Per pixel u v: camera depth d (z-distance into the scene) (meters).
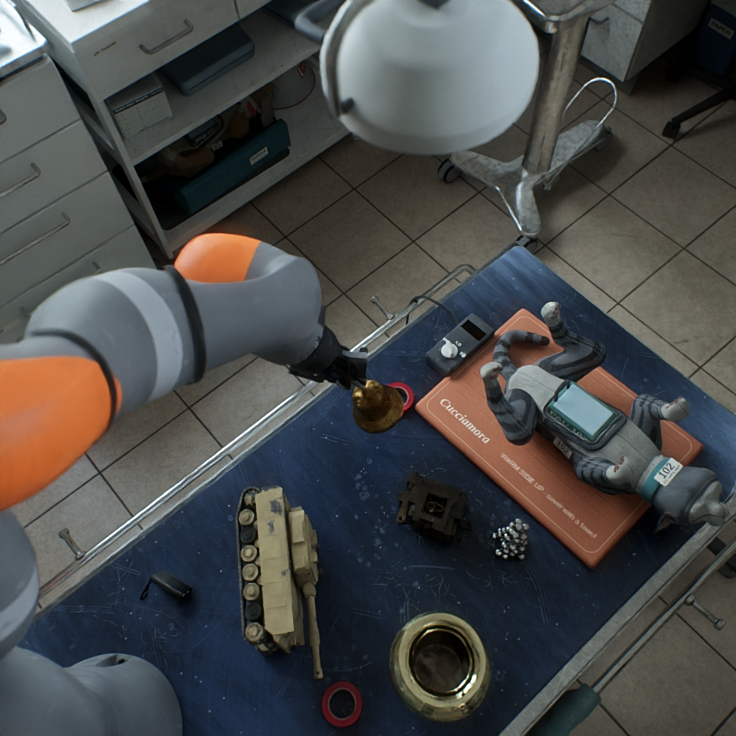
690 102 2.718
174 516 1.312
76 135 1.816
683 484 1.171
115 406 0.672
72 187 1.908
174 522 1.308
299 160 2.531
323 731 1.153
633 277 2.399
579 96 2.757
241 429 2.212
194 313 0.763
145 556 1.283
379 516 1.298
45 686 0.816
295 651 1.205
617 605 1.219
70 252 2.047
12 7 1.682
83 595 1.259
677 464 1.187
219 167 2.379
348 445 1.359
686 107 2.708
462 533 1.276
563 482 1.297
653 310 2.342
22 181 1.764
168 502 2.120
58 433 0.595
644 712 1.843
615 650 1.905
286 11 2.232
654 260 2.425
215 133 2.399
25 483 0.583
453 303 1.488
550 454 1.321
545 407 1.267
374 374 1.423
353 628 1.217
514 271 1.517
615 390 1.372
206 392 2.272
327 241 2.512
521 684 1.172
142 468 2.169
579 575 1.242
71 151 1.837
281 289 0.841
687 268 2.406
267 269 0.864
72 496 2.140
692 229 2.473
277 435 1.374
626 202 2.534
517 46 0.636
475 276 1.580
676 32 2.646
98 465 2.179
